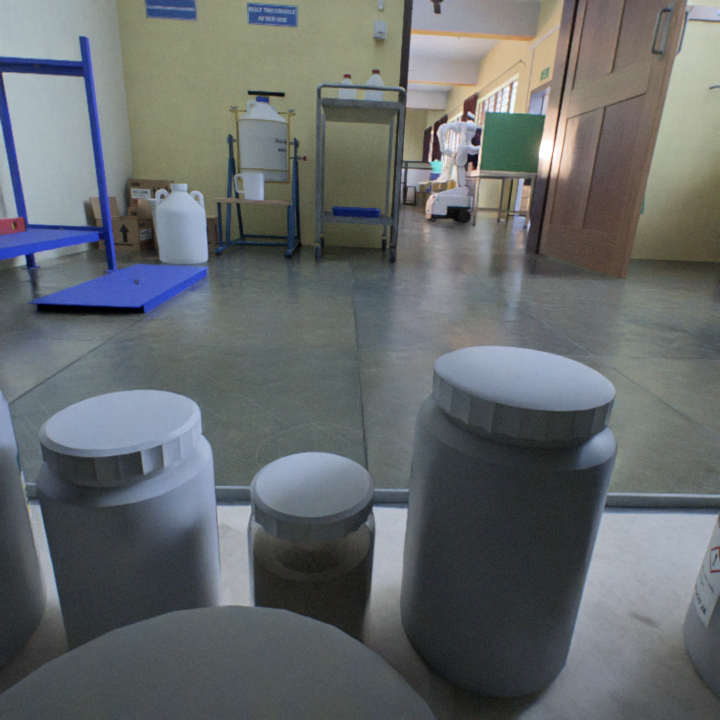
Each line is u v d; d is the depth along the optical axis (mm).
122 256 2455
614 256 2461
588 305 1810
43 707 81
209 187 3206
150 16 2882
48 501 226
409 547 278
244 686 86
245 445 719
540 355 278
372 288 1939
